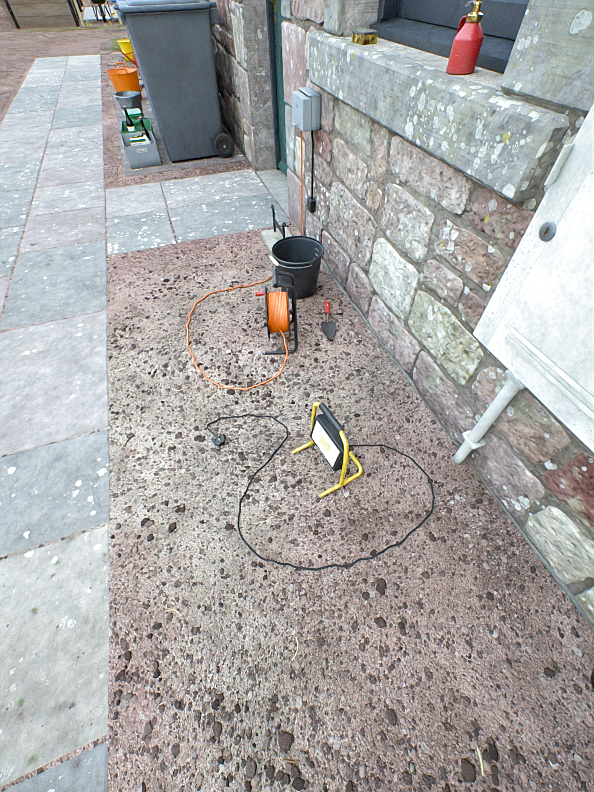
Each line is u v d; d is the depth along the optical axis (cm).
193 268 234.4
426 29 129.1
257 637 106.4
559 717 94.8
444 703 96.6
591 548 99.0
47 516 130.8
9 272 233.9
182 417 158.0
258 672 101.4
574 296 66.5
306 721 94.9
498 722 94.1
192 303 210.6
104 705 97.8
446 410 145.1
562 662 101.7
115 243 255.9
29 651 105.8
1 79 588.7
